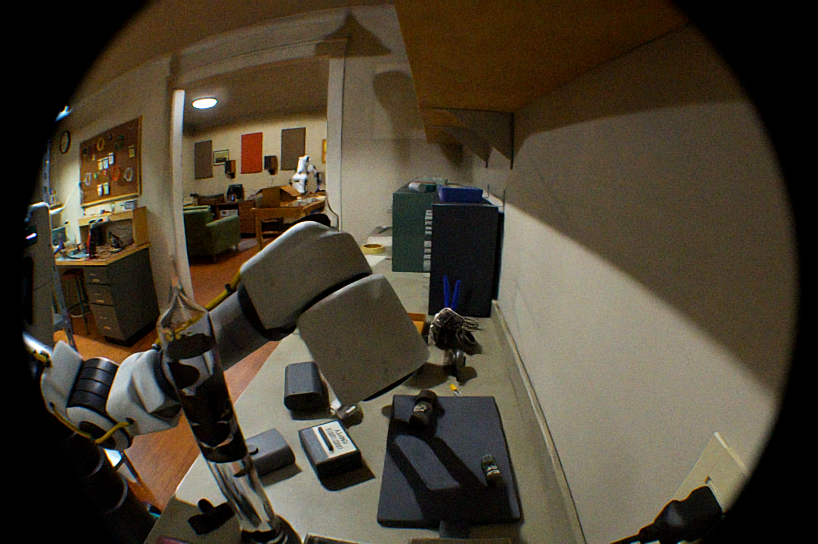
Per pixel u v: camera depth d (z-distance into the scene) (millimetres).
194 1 1193
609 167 301
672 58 159
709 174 153
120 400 250
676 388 187
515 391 601
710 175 152
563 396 408
